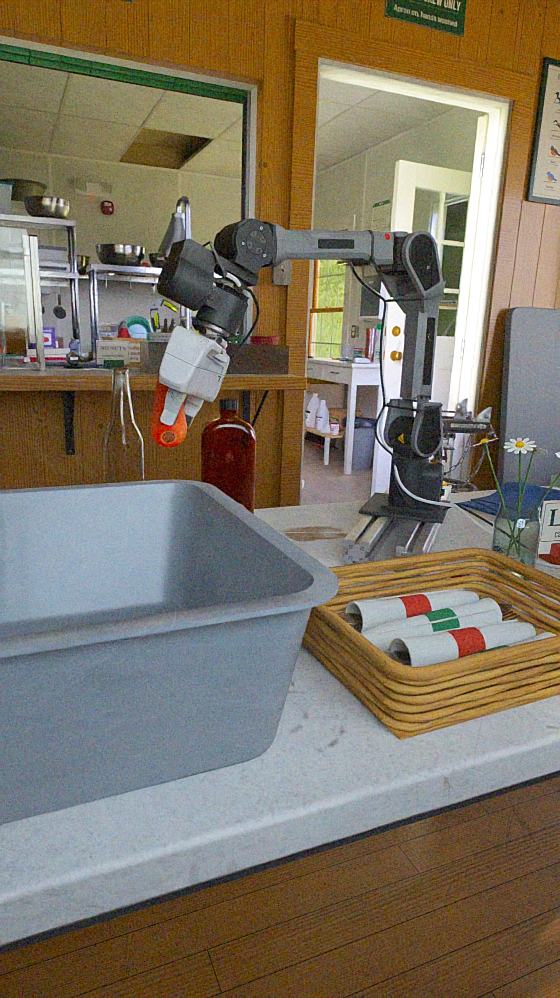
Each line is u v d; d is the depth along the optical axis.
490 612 0.710
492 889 1.276
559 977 1.104
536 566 0.960
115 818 0.440
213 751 0.478
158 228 6.338
